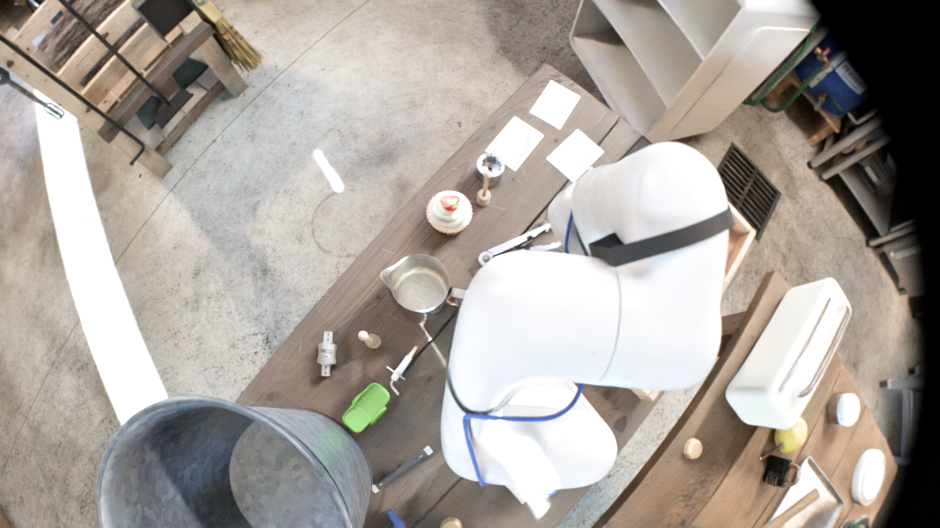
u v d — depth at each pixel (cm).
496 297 26.4
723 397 64.4
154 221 157.1
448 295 64.0
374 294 73.9
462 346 29.5
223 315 151.2
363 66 155.0
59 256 161.1
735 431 63.6
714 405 64.5
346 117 153.5
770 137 138.7
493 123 74.6
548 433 41.4
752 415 56.7
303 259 150.3
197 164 157.4
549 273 26.0
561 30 150.0
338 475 47.3
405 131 151.1
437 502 71.2
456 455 39.4
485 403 31.1
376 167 150.8
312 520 70.4
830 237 132.8
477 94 150.2
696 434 64.4
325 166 152.5
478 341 27.6
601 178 32.8
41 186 166.3
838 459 60.0
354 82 154.7
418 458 70.5
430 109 151.1
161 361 152.0
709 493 63.2
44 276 161.2
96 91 106.0
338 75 155.5
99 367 154.5
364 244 148.9
